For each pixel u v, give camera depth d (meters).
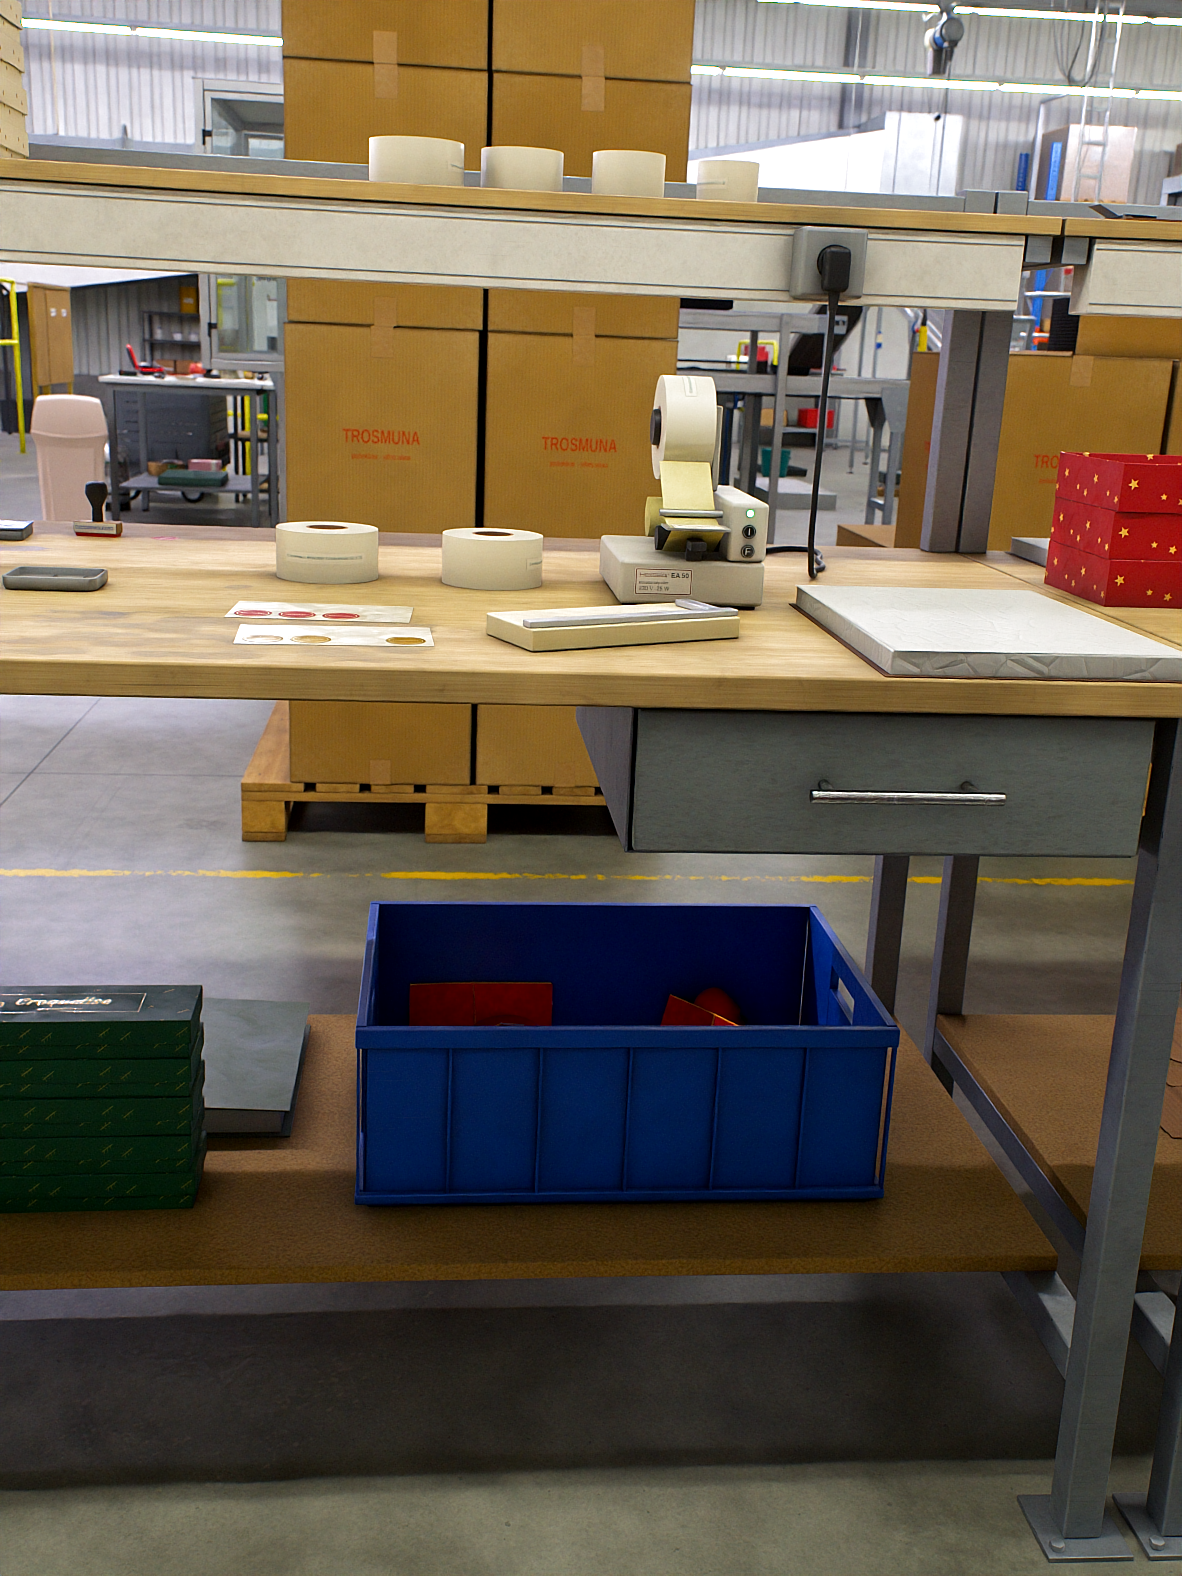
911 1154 1.902
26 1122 1.666
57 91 18.361
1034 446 3.538
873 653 1.359
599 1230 1.709
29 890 3.271
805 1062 1.727
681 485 1.634
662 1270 1.663
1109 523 1.718
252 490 9.019
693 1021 2.046
